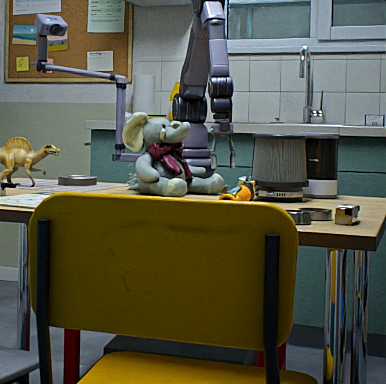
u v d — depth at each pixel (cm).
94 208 109.5
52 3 413.4
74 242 110.5
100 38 403.1
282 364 246.6
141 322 107.5
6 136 426.3
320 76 360.7
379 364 292.4
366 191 298.3
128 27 397.0
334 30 364.7
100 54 402.7
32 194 181.6
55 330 330.1
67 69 245.4
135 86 380.2
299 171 180.1
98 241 109.3
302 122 353.3
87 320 110.0
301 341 315.1
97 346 308.2
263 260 102.0
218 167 320.7
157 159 192.4
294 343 316.2
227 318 103.7
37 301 110.5
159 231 106.5
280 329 101.5
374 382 272.1
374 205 176.8
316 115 351.1
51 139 415.7
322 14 366.7
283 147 179.2
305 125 303.1
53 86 414.9
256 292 102.4
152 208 106.8
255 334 102.5
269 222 101.7
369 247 129.3
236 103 376.2
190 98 230.9
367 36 359.1
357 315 189.0
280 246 101.3
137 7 395.9
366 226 141.2
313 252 306.3
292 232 100.8
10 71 423.9
